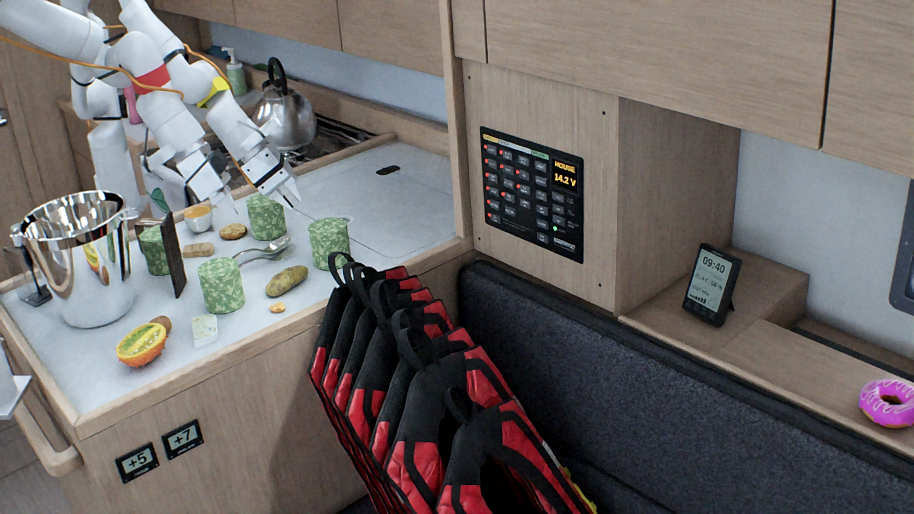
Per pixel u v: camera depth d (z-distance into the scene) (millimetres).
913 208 1384
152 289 1687
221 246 1836
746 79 1128
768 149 1614
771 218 1667
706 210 1644
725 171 1649
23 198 2993
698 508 1424
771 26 1067
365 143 2270
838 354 1400
